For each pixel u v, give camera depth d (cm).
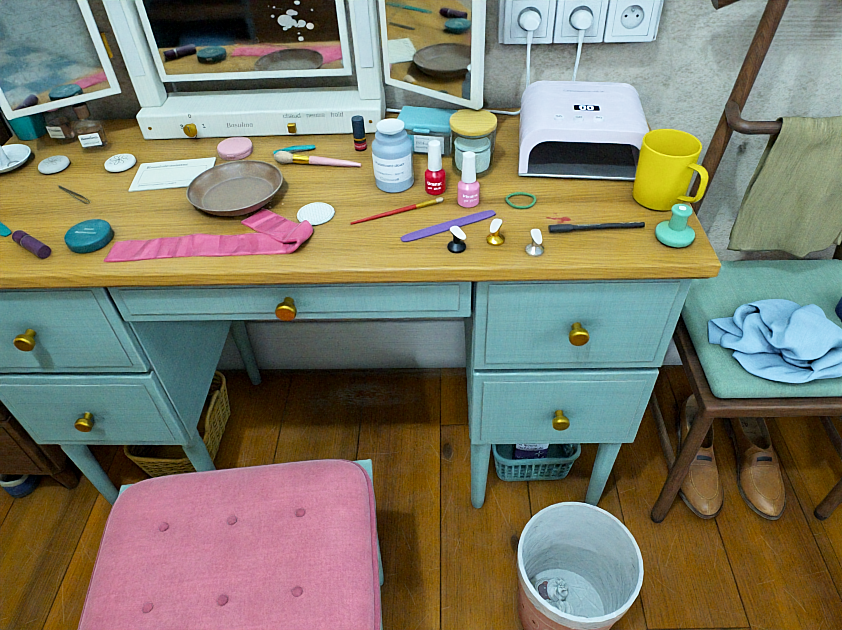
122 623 77.9
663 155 83.4
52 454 132.6
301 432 155.2
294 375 168.8
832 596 121.6
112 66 112.3
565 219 88.9
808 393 102.2
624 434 111.5
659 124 119.1
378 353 165.4
